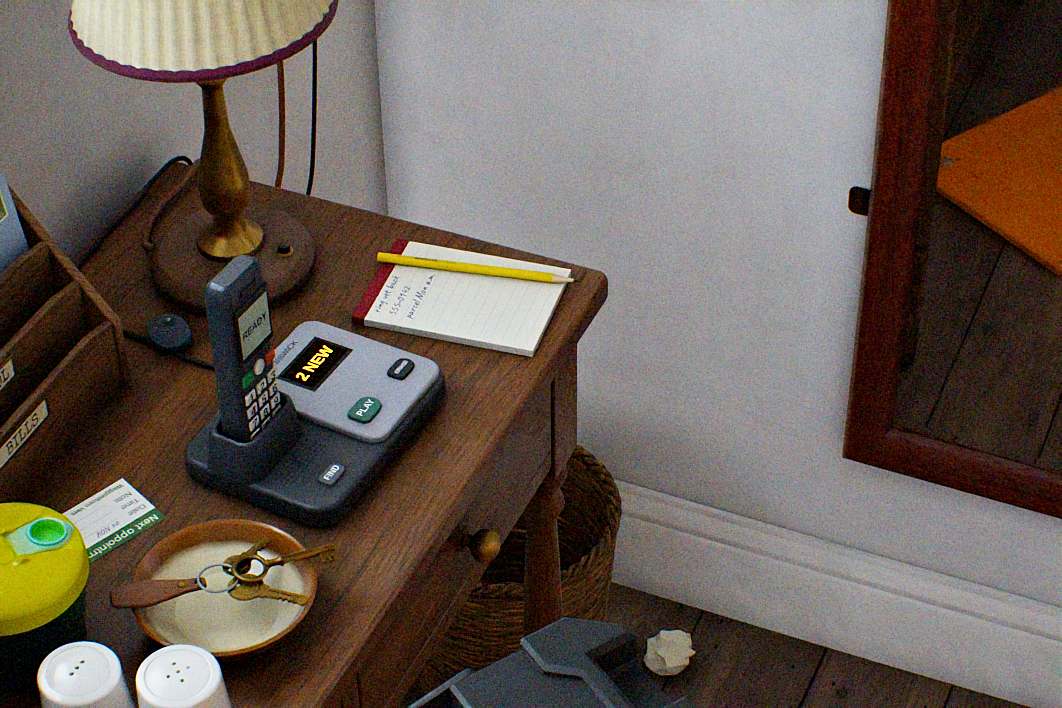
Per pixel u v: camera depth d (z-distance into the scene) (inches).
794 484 91.64
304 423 59.64
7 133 63.50
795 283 84.91
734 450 91.94
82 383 60.18
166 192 70.06
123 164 70.46
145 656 54.03
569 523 92.56
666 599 98.41
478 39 84.28
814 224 82.72
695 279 87.04
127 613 55.22
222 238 65.34
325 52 82.46
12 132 63.75
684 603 98.11
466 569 63.18
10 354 57.91
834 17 76.57
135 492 58.78
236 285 54.62
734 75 80.07
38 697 52.93
